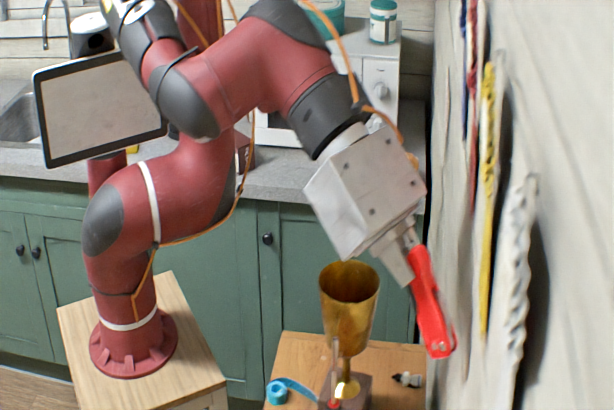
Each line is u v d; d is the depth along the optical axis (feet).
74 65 3.713
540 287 1.383
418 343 7.226
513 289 1.308
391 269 2.588
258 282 7.115
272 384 3.943
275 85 2.633
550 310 1.271
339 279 3.627
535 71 1.563
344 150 2.536
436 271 5.040
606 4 0.968
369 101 2.739
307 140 2.619
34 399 8.360
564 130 1.243
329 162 2.473
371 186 2.531
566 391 1.090
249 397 7.828
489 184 1.910
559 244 1.237
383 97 6.526
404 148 7.064
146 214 3.878
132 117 4.022
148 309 4.470
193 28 3.771
